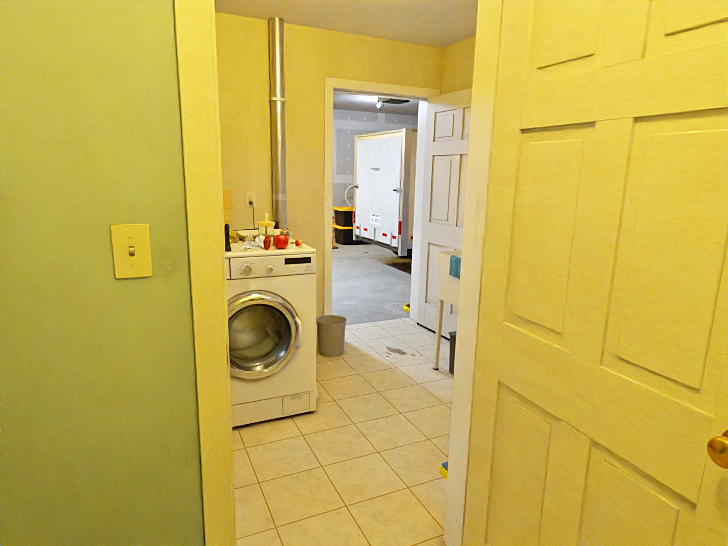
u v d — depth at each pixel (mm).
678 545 958
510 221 1332
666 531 973
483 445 1517
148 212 1041
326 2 3036
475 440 1556
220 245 1103
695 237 882
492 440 1473
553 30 1157
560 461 1219
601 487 1113
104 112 970
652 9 936
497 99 1351
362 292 5661
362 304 5150
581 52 1087
